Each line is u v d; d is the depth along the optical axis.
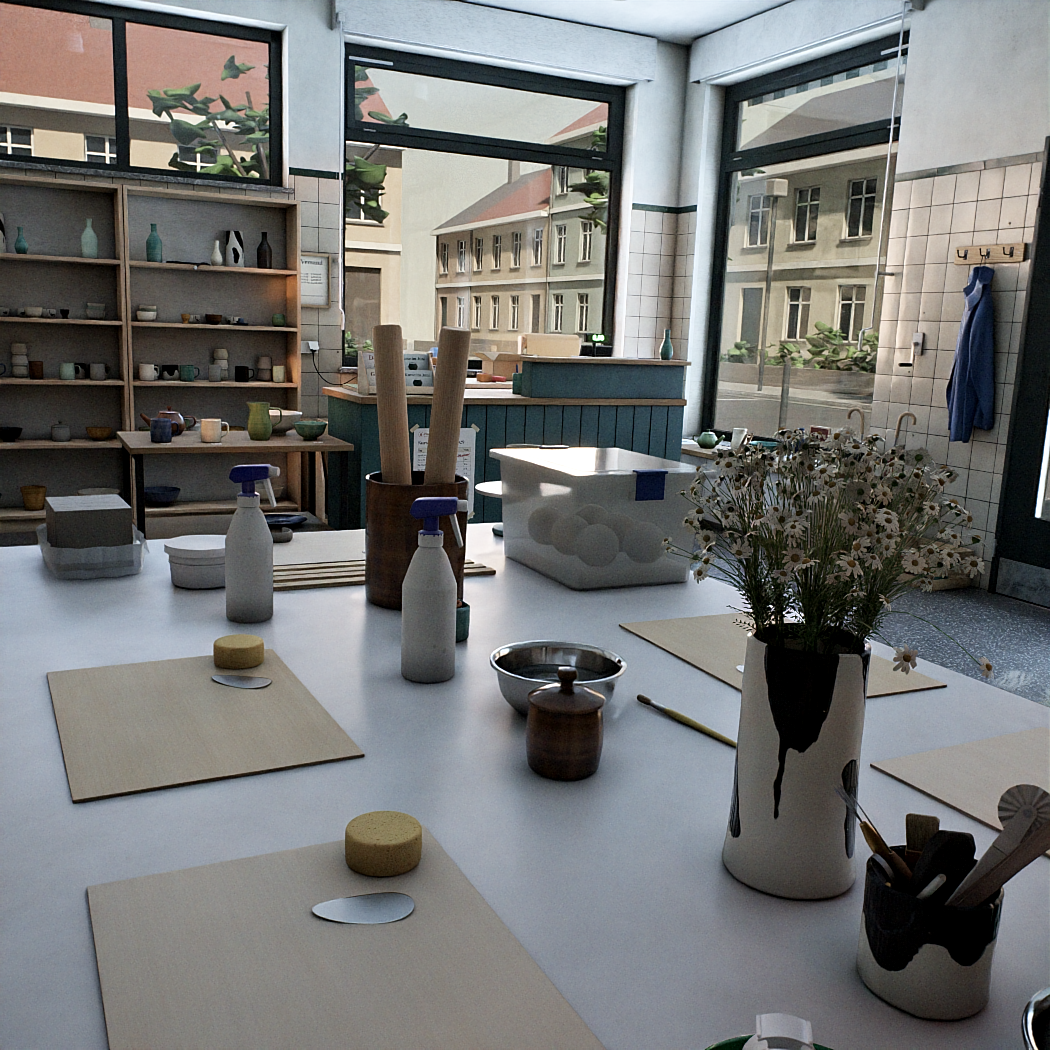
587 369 4.973
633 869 0.907
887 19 5.769
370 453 4.578
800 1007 0.728
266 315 6.553
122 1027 0.674
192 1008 0.695
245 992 0.714
